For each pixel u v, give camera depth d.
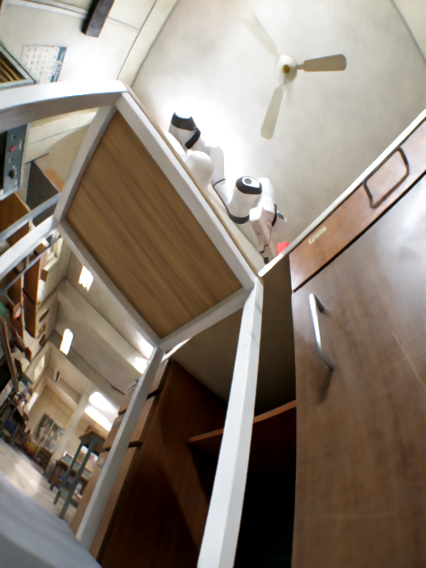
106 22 1.288
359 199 0.405
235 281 0.495
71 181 0.440
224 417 0.918
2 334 1.522
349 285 0.318
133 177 0.433
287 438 0.569
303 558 0.143
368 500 0.136
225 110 2.292
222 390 0.920
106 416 8.275
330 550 0.131
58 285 4.213
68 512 1.827
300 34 1.698
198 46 1.993
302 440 0.239
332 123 2.052
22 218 1.303
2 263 0.360
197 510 0.629
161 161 0.378
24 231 1.488
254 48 1.891
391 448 0.147
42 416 8.667
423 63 1.362
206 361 0.845
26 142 0.851
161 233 0.482
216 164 0.925
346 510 0.146
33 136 1.353
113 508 0.487
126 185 0.445
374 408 0.186
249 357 0.332
